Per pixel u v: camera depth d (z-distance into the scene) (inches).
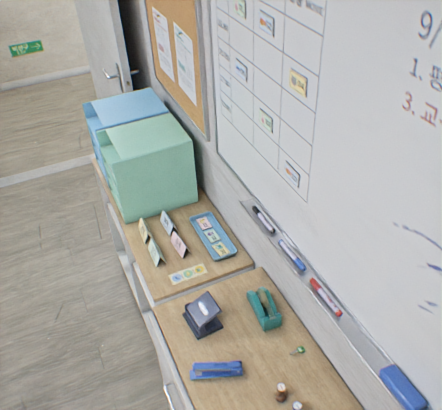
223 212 78.23
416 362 39.33
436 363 36.87
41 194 132.31
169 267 71.03
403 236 35.87
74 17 178.38
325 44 37.58
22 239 118.63
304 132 44.83
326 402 52.52
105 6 87.31
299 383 54.36
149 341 94.37
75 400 85.59
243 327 60.49
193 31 64.07
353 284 45.02
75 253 114.06
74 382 88.30
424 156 31.29
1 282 108.01
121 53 90.44
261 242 65.99
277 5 42.40
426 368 38.29
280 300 63.49
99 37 101.46
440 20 26.88
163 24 75.53
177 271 70.35
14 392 87.29
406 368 41.00
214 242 74.44
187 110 77.83
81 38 183.88
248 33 49.29
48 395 86.55
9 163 144.78
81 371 89.97
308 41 39.63
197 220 78.29
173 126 78.08
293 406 49.93
